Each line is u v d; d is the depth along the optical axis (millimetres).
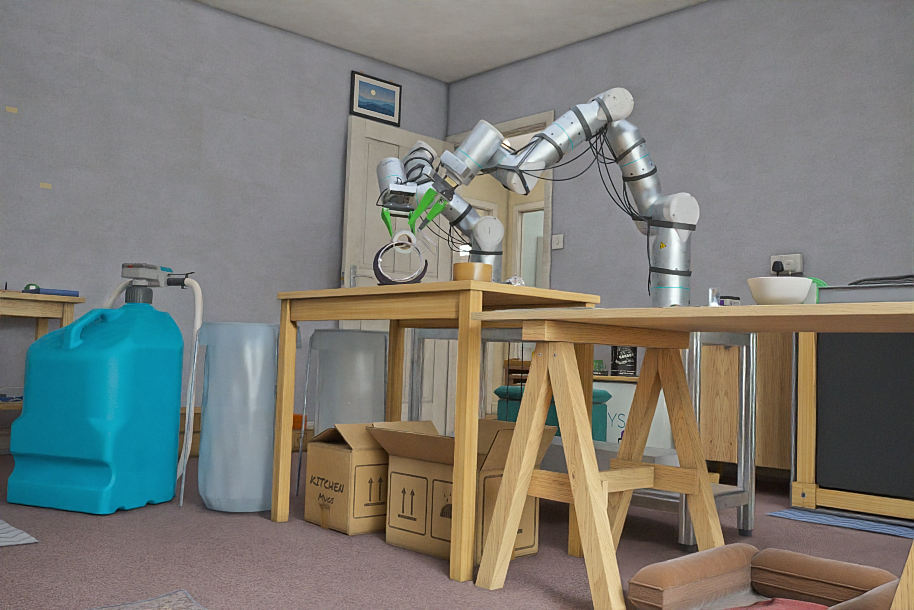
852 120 3821
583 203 4958
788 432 3478
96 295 4279
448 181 2622
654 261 2709
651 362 2160
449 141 5861
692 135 4442
